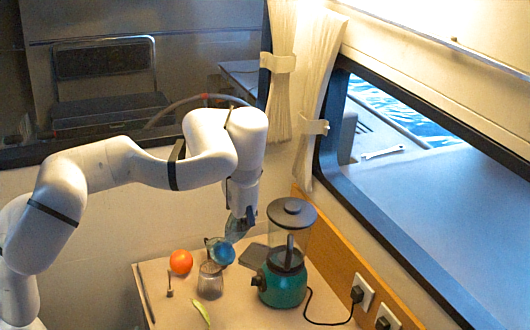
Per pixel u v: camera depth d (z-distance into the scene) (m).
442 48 0.822
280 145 1.415
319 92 1.177
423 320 0.996
